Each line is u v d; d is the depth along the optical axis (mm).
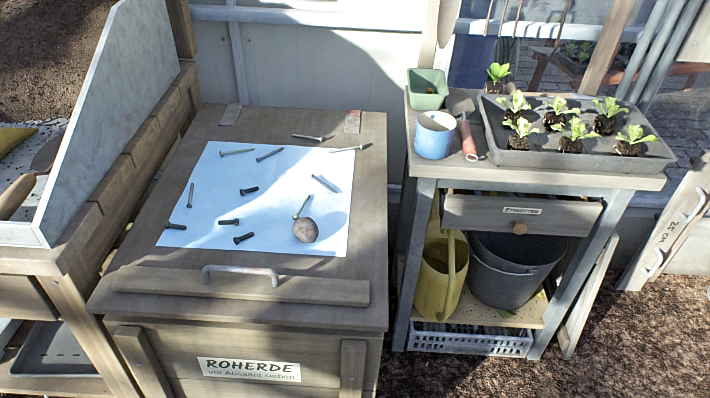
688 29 1237
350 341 828
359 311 798
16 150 937
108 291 812
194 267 858
